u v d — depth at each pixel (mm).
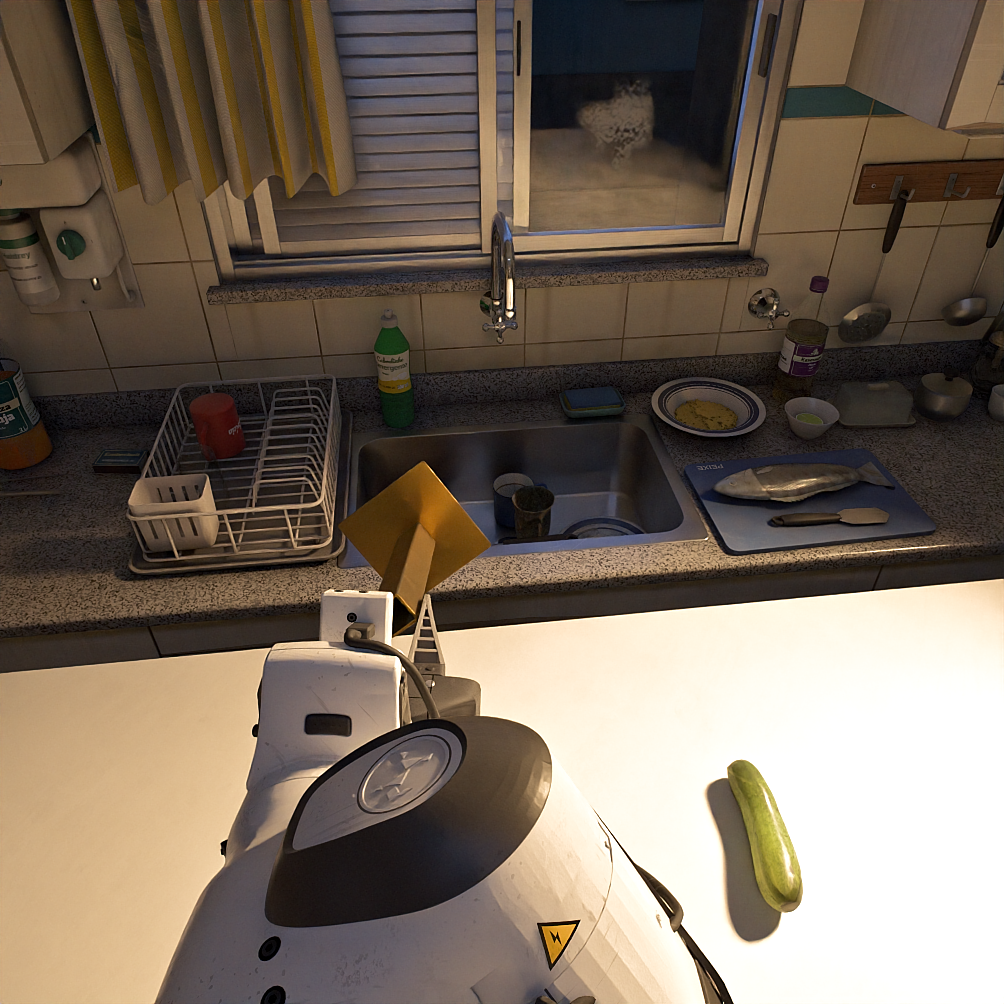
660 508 1468
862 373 1690
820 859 848
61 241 1231
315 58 1066
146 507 1182
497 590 1227
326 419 1580
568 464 1614
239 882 300
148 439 1537
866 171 1424
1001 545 1290
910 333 1659
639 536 1300
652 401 1565
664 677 1041
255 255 1471
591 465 1622
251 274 1449
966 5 1039
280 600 1196
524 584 1226
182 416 1575
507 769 271
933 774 927
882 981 755
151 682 1040
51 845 867
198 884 832
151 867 847
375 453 1543
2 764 946
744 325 1605
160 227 1361
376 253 1492
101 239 1265
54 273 1382
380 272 1473
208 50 1049
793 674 1043
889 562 1285
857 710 998
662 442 1513
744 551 1261
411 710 441
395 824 258
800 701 1009
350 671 360
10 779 930
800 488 1340
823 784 918
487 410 1610
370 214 1446
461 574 1236
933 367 1701
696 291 1546
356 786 290
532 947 254
